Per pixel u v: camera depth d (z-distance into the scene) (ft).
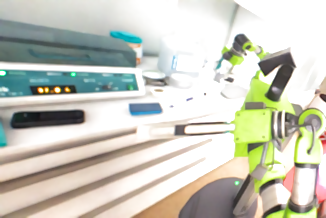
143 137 0.649
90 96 1.703
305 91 7.078
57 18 1.955
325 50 6.091
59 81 1.515
